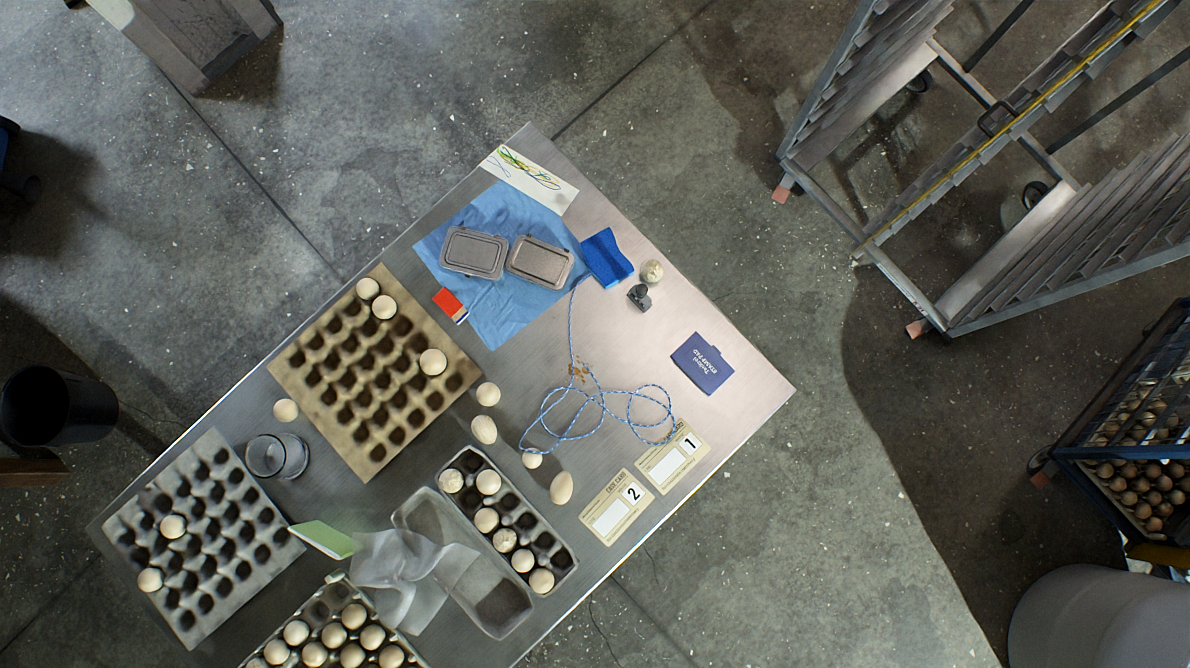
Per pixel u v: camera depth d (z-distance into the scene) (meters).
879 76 2.201
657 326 1.445
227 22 2.358
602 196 1.491
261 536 1.348
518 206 1.489
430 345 1.420
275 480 1.402
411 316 1.430
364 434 1.413
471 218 1.486
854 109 2.226
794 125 1.991
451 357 1.417
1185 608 1.571
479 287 1.461
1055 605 1.956
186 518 1.368
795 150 2.162
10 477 2.003
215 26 2.328
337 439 1.391
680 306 1.451
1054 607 1.954
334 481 1.401
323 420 1.397
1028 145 2.206
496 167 1.504
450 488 1.342
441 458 1.406
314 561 1.376
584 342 1.441
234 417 1.424
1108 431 1.919
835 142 2.209
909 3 1.560
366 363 1.436
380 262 1.473
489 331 1.446
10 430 2.034
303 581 1.369
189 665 1.343
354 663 1.289
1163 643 1.534
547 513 1.387
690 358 1.420
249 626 1.356
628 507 1.386
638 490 1.391
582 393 1.420
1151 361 2.028
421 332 1.424
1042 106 1.383
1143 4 0.967
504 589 1.354
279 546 1.364
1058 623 1.894
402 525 1.357
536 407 1.421
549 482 1.396
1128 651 1.608
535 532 1.358
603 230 1.451
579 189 1.494
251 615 1.359
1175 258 1.215
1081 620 1.819
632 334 1.443
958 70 2.245
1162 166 1.622
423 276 1.467
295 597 1.364
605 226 1.480
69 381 2.067
